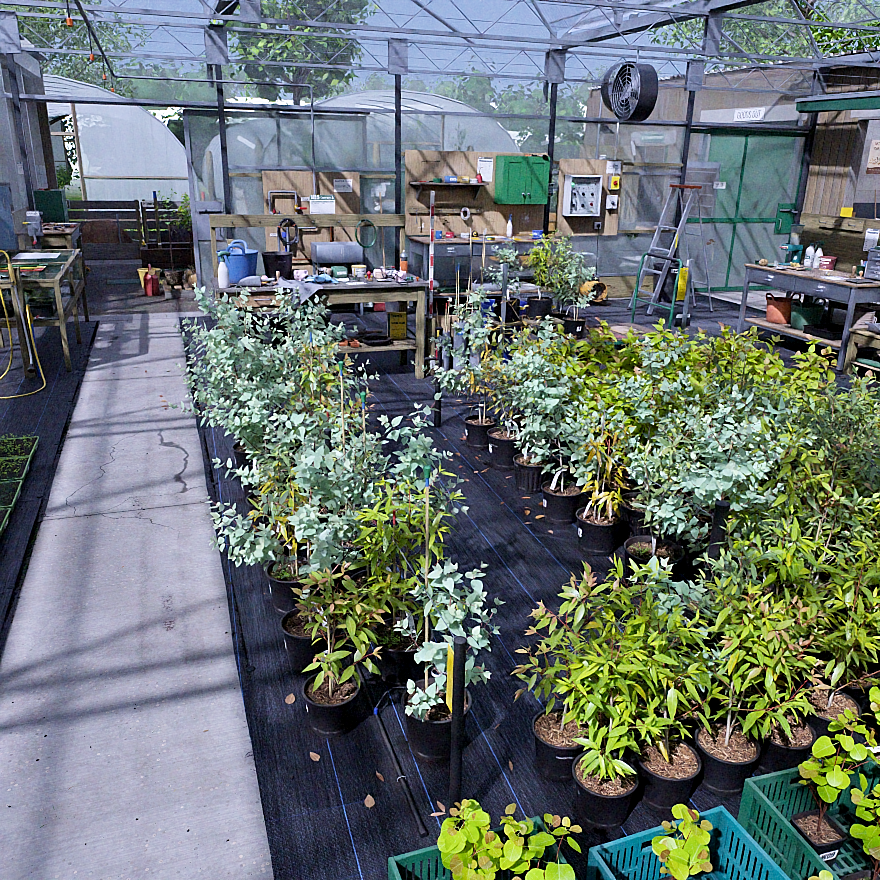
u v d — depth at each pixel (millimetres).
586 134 17143
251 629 3186
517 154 9851
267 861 2148
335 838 2223
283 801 2346
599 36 8611
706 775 2401
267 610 3321
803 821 2159
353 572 3482
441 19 9071
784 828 2033
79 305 9662
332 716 2557
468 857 1783
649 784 2313
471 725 2676
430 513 2712
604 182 10353
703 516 3949
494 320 6990
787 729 2158
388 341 6739
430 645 2275
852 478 3168
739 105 12639
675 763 2331
